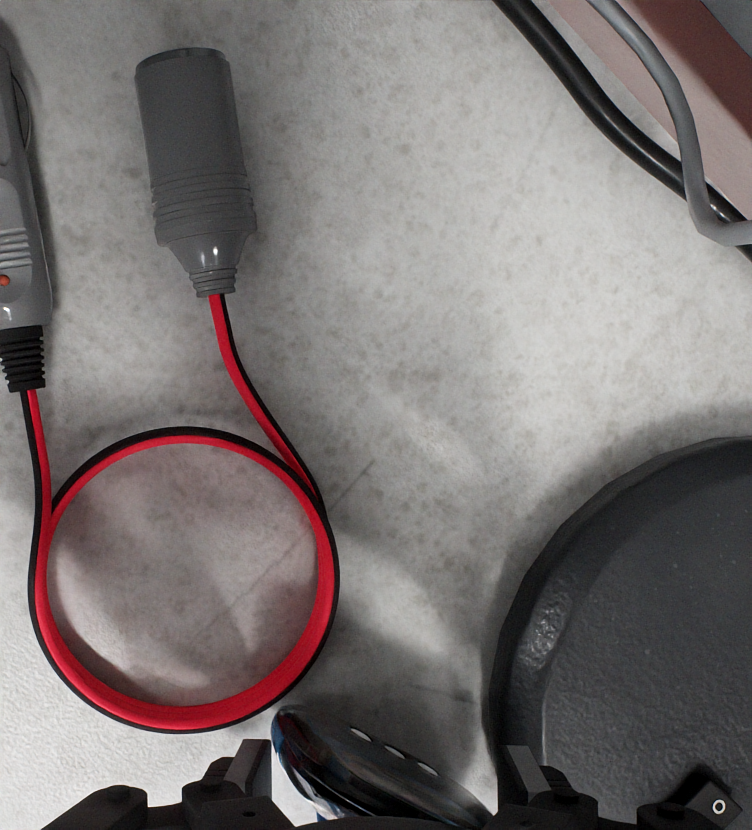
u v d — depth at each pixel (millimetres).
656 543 246
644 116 257
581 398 263
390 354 254
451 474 260
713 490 247
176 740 257
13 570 247
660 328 264
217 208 220
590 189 257
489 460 261
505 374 259
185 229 220
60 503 235
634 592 247
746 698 253
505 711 252
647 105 383
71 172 238
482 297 256
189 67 215
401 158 249
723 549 249
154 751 257
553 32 244
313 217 248
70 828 175
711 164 384
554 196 256
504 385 259
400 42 246
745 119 349
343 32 244
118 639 252
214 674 257
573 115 254
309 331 251
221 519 253
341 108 246
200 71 216
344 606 260
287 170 245
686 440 268
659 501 247
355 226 249
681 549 247
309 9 242
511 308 257
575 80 246
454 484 260
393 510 259
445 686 266
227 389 249
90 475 235
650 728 251
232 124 222
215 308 233
